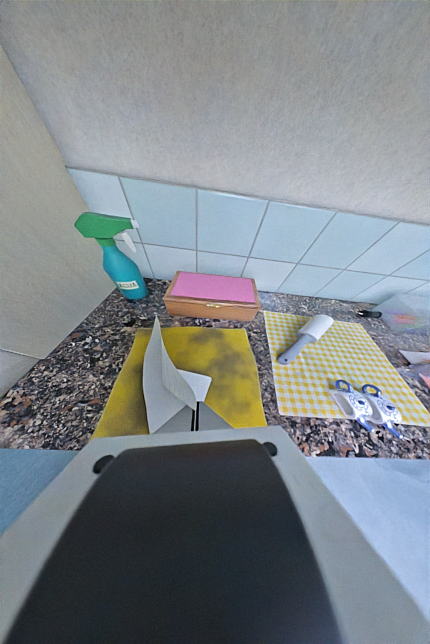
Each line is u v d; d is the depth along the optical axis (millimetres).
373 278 464
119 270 333
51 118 225
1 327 221
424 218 318
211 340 362
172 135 234
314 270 448
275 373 325
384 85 189
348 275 459
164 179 282
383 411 265
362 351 400
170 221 342
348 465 850
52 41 175
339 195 291
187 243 390
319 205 307
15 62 188
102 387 266
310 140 232
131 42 173
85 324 354
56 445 209
